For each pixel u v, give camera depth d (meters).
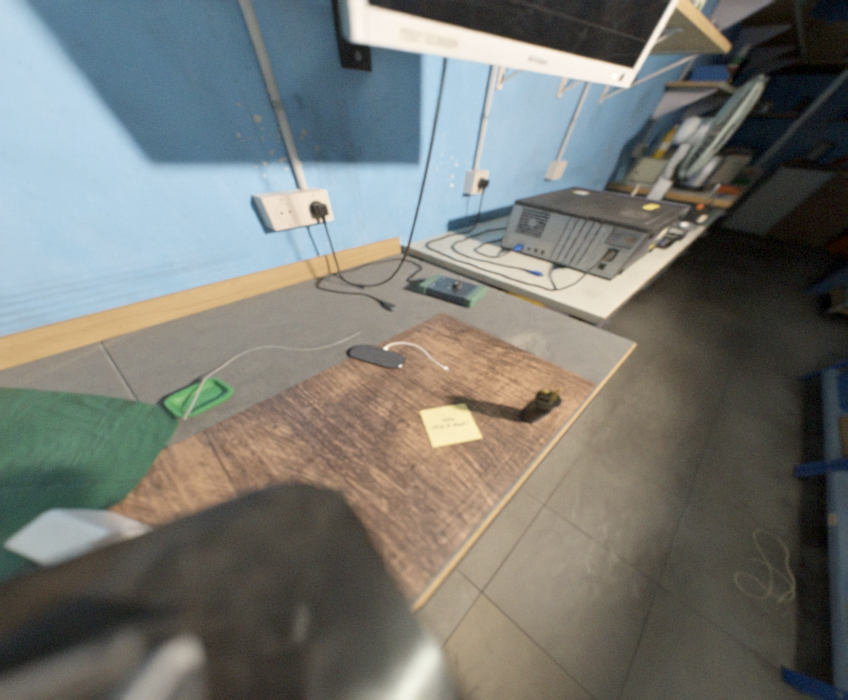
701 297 2.286
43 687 0.077
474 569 0.860
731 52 1.593
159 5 0.345
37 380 0.441
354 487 0.340
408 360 0.515
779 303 2.272
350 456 0.370
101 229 0.442
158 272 0.530
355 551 0.134
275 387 0.453
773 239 3.585
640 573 0.872
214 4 0.371
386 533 0.305
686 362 1.654
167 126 0.415
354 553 0.134
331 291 0.686
